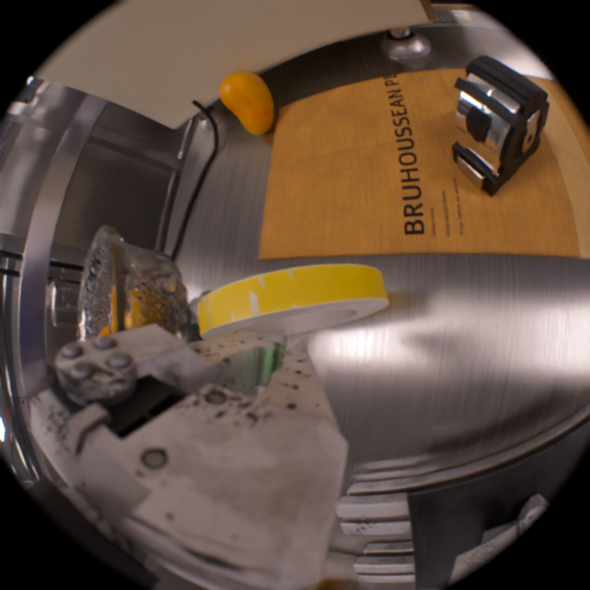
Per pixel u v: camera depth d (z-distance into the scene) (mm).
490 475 85
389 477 163
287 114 276
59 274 2254
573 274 98
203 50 195
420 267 179
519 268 131
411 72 182
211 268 319
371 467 174
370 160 207
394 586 104
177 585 191
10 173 408
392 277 191
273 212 264
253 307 111
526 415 108
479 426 131
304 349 100
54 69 109
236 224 302
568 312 99
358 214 209
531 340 119
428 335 169
